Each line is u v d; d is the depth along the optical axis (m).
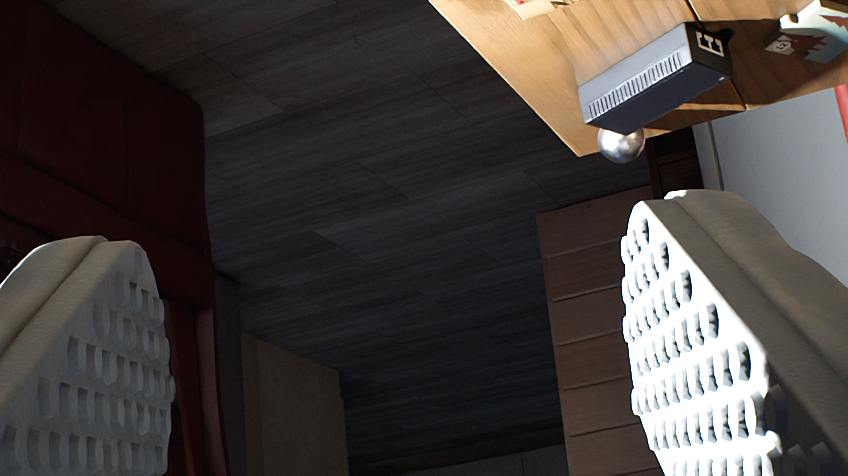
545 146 2.873
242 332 3.954
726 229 0.101
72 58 2.052
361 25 2.286
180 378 2.190
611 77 0.994
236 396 3.349
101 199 2.061
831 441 0.062
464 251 3.478
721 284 0.088
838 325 0.076
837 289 0.084
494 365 4.674
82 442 0.089
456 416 5.430
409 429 5.588
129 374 0.105
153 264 2.128
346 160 2.837
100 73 2.125
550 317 3.154
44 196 1.892
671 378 0.102
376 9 2.239
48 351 0.085
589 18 0.921
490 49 0.952
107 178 2.071
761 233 0.101
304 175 2.891
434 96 2.584
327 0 2.193
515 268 3.656
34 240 1.811
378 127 2.695
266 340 4.091
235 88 2.462
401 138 2.758
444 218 3.231
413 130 2.726
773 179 2.027
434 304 3.902
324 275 3.550
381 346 4.285
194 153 2.353
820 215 1.925
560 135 1.111
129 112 2.183
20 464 0.074
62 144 1.970
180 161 2.301
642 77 0.966
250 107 2.545
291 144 2.729
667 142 2.813
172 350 2.194
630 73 0.977
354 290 3.699
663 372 0.108
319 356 4.329
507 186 3.073
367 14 2.252
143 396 0.113
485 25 0.917
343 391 4.823
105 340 0.101
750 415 0.076
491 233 3.367
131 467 0.103
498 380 4.897
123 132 2.147
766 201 2.037
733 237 0.099
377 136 2.736
